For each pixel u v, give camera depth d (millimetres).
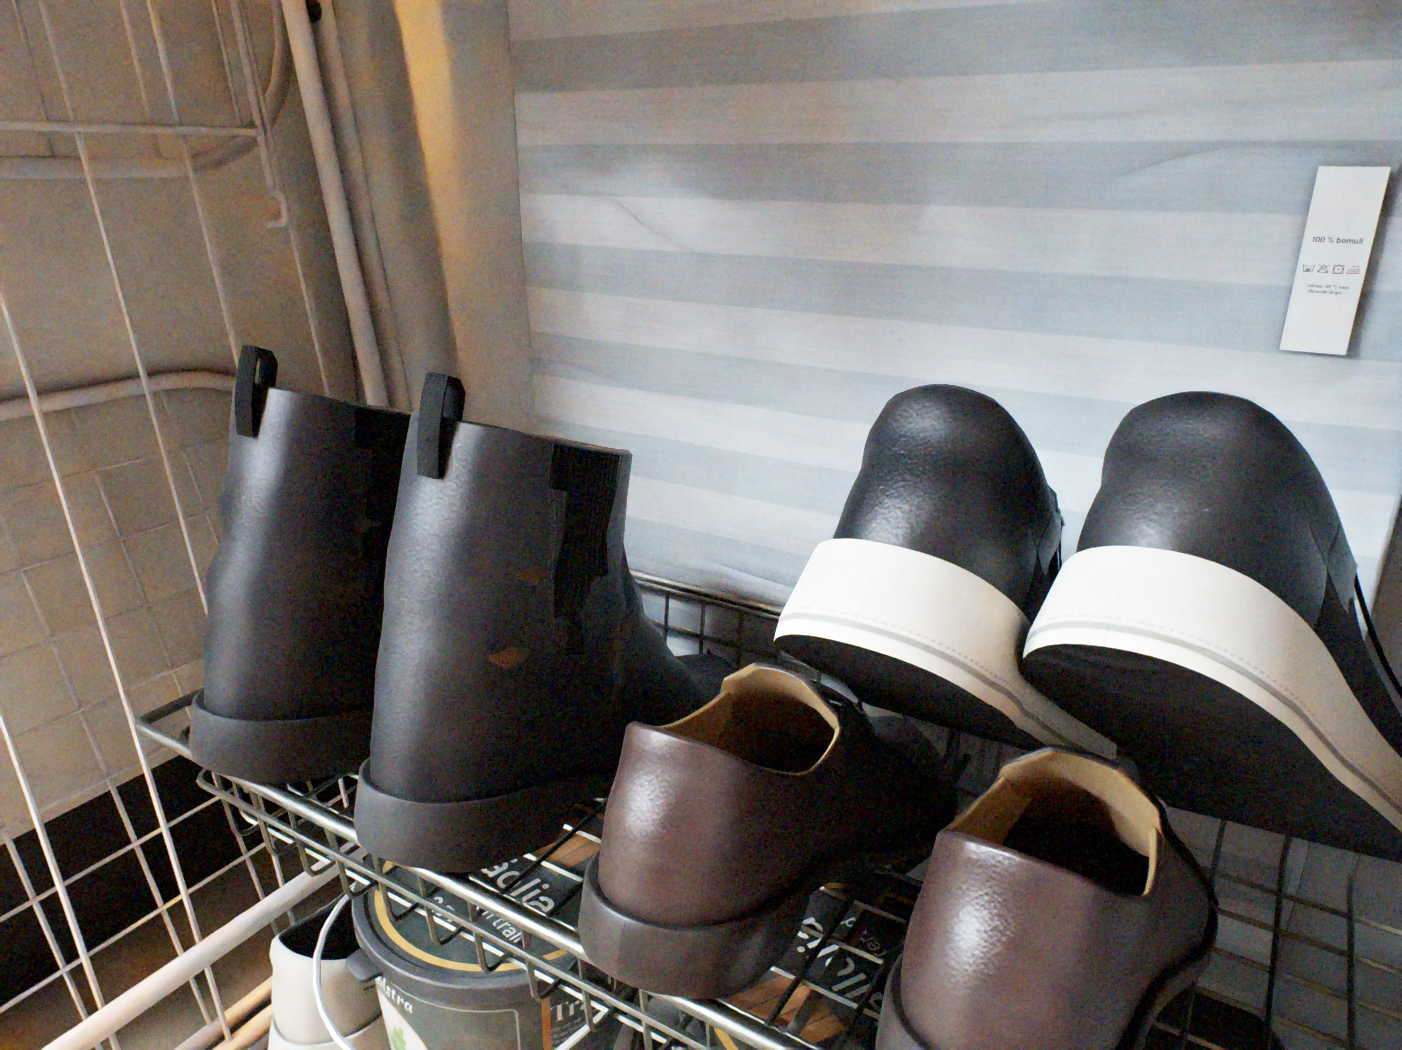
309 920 612
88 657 729
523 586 392
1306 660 289
